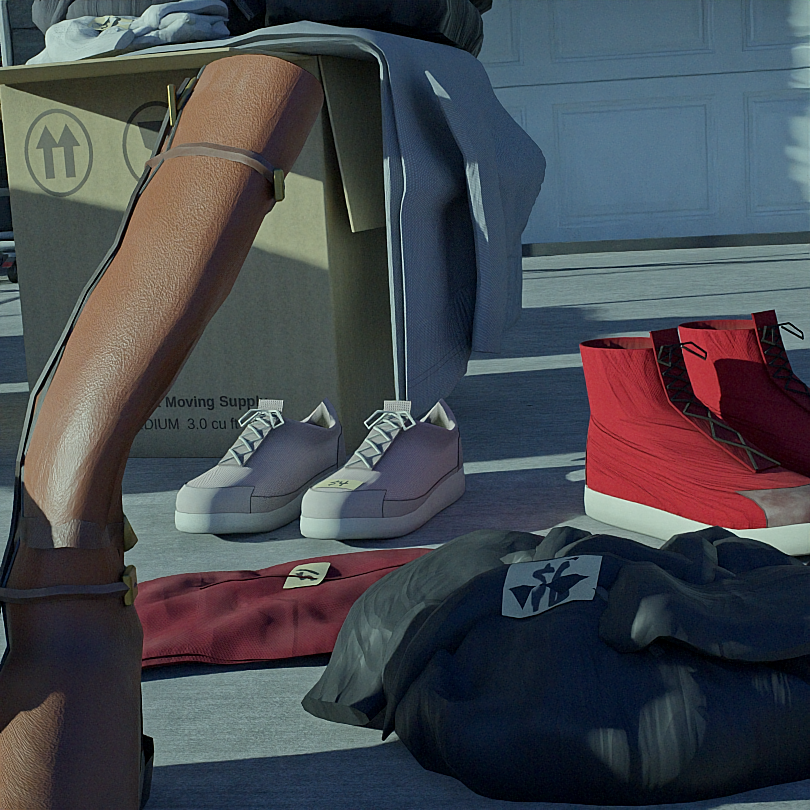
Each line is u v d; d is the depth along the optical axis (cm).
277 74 75.1
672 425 125.6
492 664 79.9
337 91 167.0
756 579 81.6
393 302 156.6
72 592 71.1
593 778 74.9
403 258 155.6
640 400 127.4
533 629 78.7
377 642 88.2
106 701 70.2
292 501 140.7
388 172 155.3
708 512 120.3
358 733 87.5
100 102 171.6
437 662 81.0
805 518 115.1
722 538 90.3
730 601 78.3
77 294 176.4
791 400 134.3
